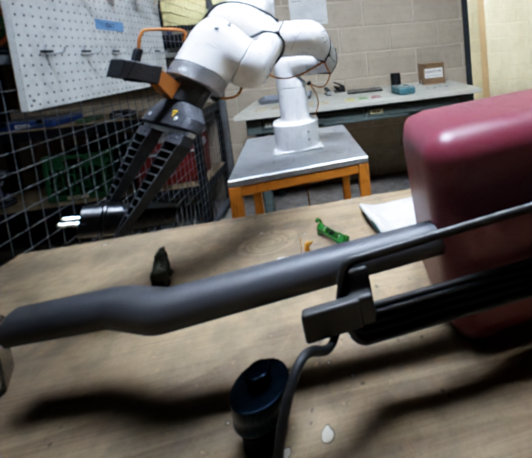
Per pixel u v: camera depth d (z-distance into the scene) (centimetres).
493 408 27.3
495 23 465.5
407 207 59.4
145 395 31.0
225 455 25.7
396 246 26.5
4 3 80.0
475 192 30.3
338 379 30.9
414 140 35.3
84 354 36.1
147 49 141.0
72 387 32.4
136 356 35.3
